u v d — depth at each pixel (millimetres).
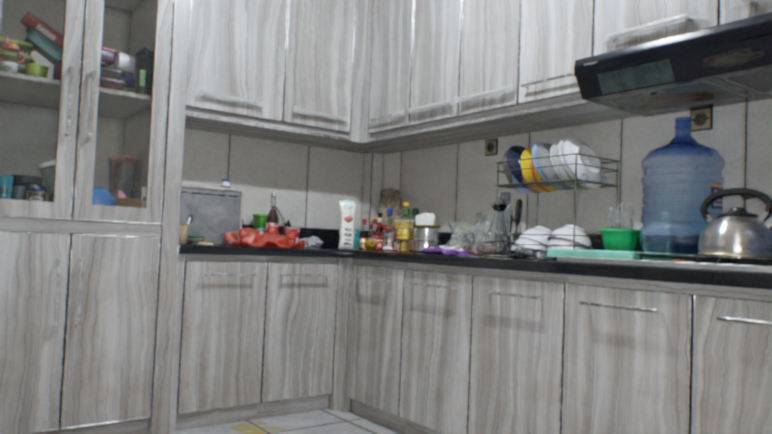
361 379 3043
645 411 1887
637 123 2639
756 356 1653
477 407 2430
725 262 2303
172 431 2700
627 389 1938
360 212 4036
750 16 1966
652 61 2093
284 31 3329
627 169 2663
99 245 2522
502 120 2830
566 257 2153
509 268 2315
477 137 3290
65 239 2449
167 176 2686
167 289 2682
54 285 2425
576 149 2572
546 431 2168
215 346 2816
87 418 2490
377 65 3543
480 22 2911
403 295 2832
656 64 2184
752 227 1893
